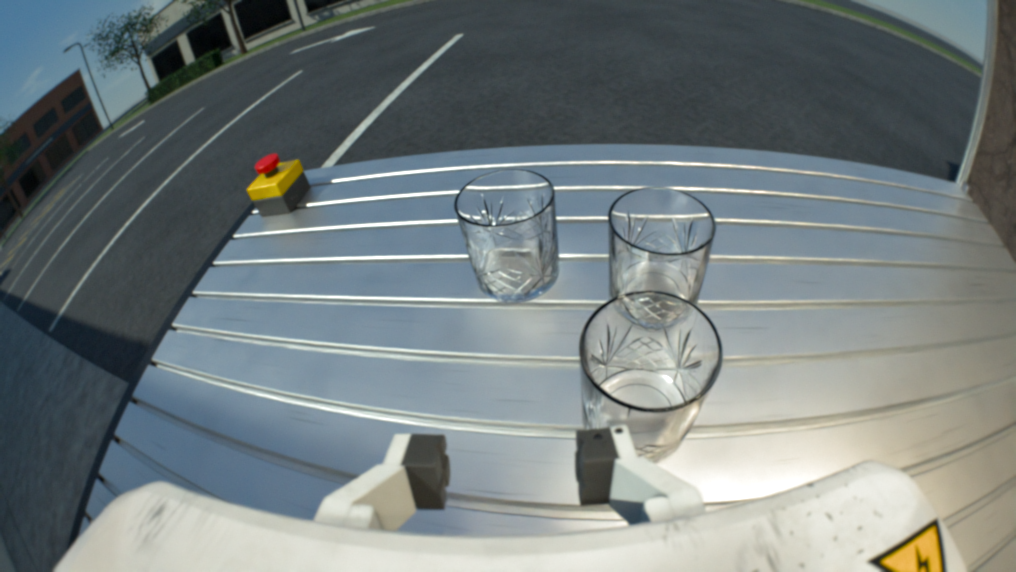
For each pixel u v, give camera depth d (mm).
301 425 324
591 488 105
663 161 516
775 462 236
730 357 306
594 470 103
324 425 322
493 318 377
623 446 106
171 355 409
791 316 318
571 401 308
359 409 336
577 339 347
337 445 307
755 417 265
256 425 328
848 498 58
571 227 448
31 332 2237
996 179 281
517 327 366
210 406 348
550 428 299
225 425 330
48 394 1572
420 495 107
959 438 173
